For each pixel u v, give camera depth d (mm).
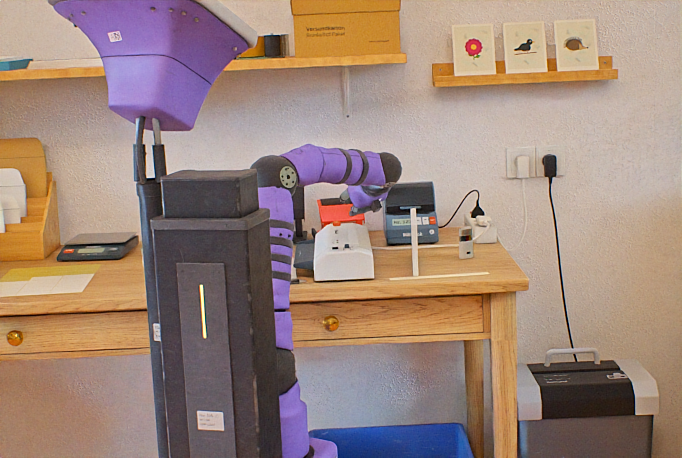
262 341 1922
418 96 2957
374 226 3016
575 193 3009
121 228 3007
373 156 2432
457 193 3004
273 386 1977
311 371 3084
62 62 2763
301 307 2413
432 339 2432
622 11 2927
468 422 3028
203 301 1887
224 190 1860
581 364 2954
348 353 3077
